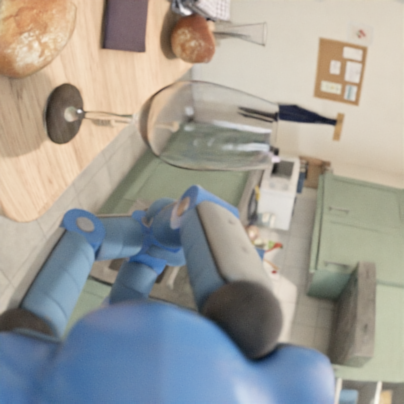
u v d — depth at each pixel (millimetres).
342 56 2472
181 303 1376
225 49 2811
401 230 2018
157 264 144
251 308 63
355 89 2629
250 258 80
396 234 1997
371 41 2261
